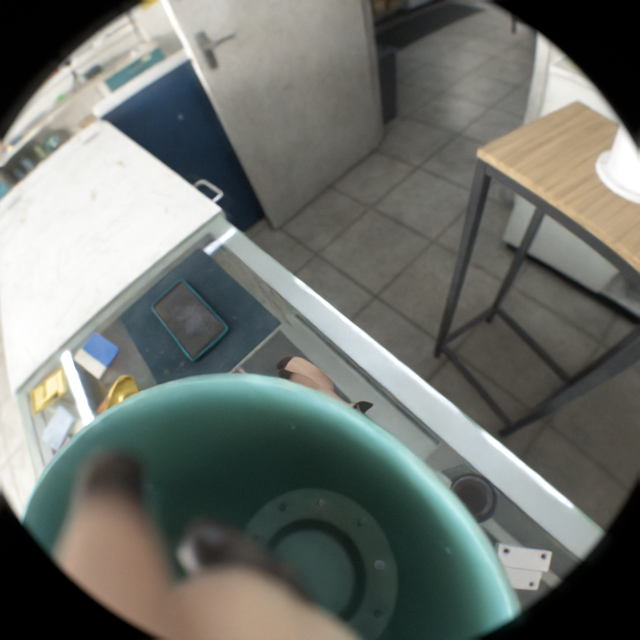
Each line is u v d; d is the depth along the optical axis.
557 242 1.214
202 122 1.434
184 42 1.052
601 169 0.432
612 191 0.419
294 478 0.342
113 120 1.178
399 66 2.705
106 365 0.507
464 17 3.147
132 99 1.177
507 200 1.648
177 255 0.616
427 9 3.482
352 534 0.315
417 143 2.069
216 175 1.654
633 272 0.375
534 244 1.316
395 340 1.424
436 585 0.227
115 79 2.121
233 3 1.047
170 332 0.497
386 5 3.282
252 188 1.856
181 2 0.928
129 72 2.134
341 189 2.003
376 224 1.789
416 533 0.257
